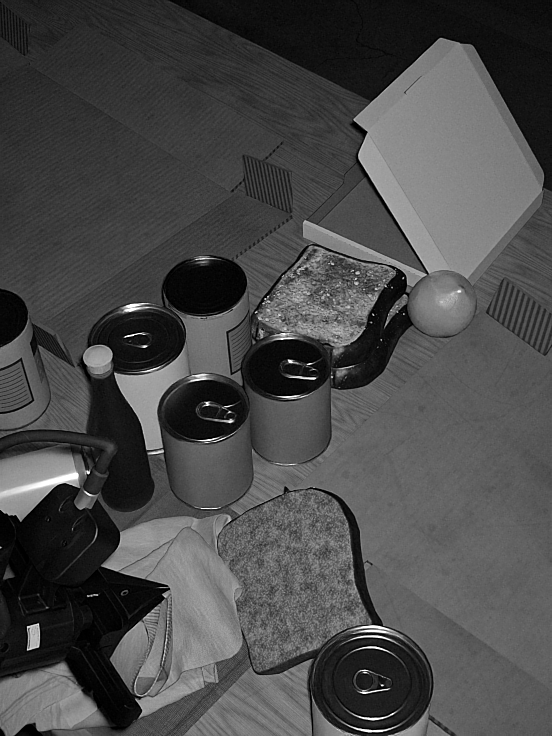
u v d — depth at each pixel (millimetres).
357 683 794
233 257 1194
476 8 2893
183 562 950
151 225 1255
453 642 920
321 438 1037
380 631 818
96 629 747
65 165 1325
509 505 1006
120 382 989
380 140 1101
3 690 916
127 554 958
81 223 1261
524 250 1213
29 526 715
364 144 1092
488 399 1077
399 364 1119
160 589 826
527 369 1100
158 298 1163
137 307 1032
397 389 1099
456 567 968
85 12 1533
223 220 1247
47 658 741
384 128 1106
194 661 911
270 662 896
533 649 918
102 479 692
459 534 989
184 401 983
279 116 1374
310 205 1271
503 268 1197
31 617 724
